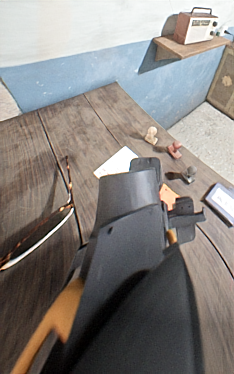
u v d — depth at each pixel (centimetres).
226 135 168.5
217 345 25.0
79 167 36.3
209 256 29.5
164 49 83.2
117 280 9.2
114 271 9.2
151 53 85.3
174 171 44.9
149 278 8.0
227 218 34.8
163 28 83.6
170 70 108.4
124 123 54.7
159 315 7.0
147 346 6.6
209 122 179.3
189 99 161.9
